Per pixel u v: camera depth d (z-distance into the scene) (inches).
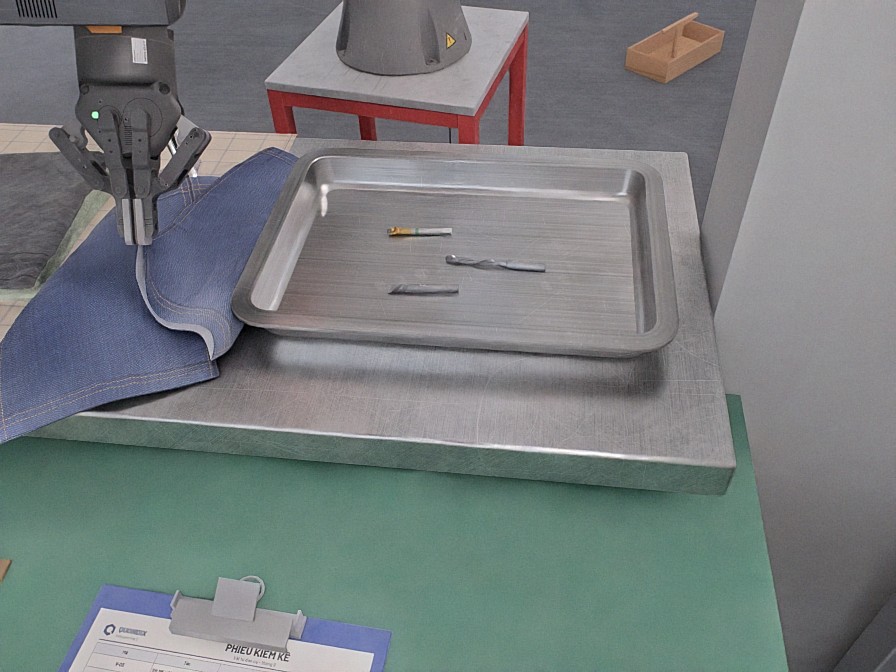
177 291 26.96
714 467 21.88
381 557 24.06
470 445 22.63
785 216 23.13
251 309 24.89
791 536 34.77
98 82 24.00
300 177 30.06
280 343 25.72
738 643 21.81
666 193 30.84
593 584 23.20
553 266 27.73
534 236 28.97
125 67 23.71
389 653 21.96
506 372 24.48
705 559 23.64
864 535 34.01
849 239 23.42
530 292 26.81
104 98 24.76
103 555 24.44
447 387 24.12
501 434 22.78
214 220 29.40
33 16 21.35
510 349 24.83
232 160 33.57
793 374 27.68
